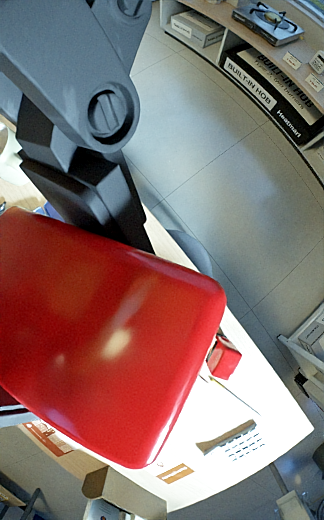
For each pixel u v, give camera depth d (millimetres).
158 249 425
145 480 463
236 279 1174
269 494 1288
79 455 461
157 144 1137
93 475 444
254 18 596
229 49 877
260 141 1123
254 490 1281
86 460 461
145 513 377
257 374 437
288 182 1134
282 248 1159
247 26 655
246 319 1186
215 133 1126
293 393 1212
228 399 442
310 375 1075
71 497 1317
